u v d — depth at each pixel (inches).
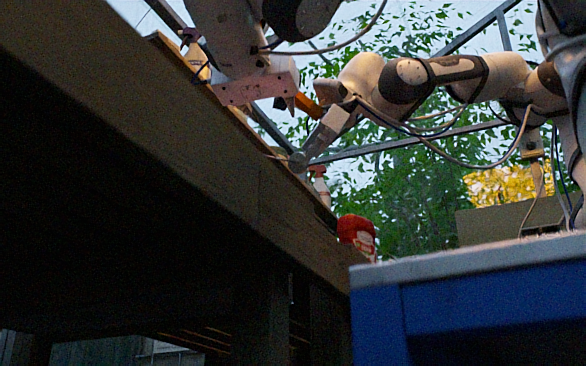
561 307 12.19
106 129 12.78
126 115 13.29
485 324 12.79
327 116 43.92
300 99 46.31
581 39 20.41
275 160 66.35
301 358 54.21
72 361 143.74
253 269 21.87
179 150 15.19
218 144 17.37
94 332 36.22
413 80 44.09
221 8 29.92
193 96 16.67
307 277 23.69
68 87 11.64
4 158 19.40
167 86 15.24
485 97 50.52
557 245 12.67
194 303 27.97
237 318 21.26
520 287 12.75
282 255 21.03
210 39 31.84
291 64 35.36
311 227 23.81
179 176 15.01
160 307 28.63
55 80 11.32
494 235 78.94
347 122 46.96
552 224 73.24
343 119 44.26
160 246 26.48
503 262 13.08
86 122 12.50
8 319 30.68
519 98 52.07
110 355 156.79
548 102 49.98
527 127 53.81
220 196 16.85
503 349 23.47
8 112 16.82
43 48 11.18
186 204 23.14
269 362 20.02
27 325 32.14
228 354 57.56
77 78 11.94
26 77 10.99
